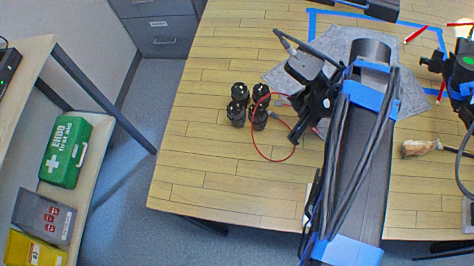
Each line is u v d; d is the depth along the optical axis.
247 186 0.629
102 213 1.402
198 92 0.747
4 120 0.610
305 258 0.326
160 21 1.432
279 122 0.679
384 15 0.739
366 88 0.289
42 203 1.005
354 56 0.387
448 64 0.528
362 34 0.743
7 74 0.648
